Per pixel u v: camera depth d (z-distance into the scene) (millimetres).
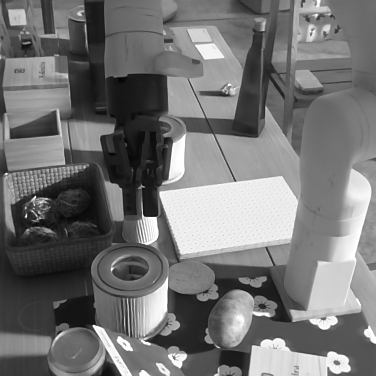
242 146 1268
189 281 942
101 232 1028
